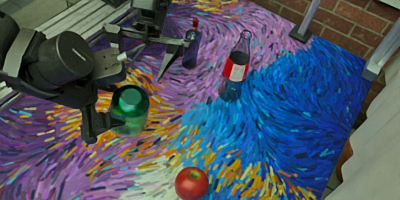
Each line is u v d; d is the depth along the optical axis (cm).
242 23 108.7
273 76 96.6
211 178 75.3
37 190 68.4
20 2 218.3
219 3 113.2
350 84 99.0
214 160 78.0
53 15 215.5
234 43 102.5
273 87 94.1
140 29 67.7
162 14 68.2
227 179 75.7
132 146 77.2
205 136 81.5
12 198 66.8
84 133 53.0
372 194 52.6
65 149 74.5
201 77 92.6
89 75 51.3
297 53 103.8
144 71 91.0
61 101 51.2
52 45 42.6
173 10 107.7
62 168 71.9
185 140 80.1
